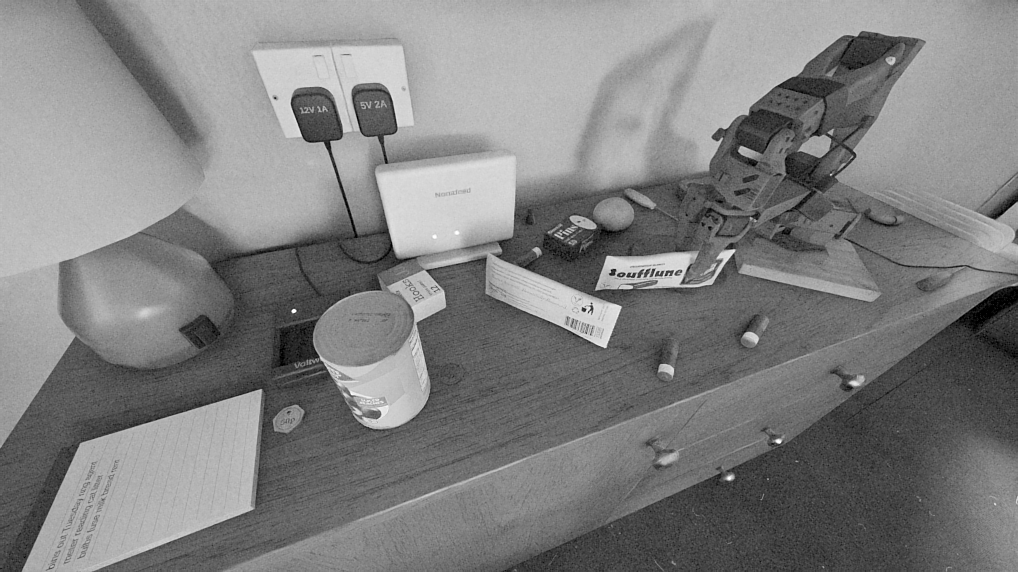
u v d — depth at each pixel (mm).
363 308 287
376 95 375
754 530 854
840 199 459
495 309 425
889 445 1012
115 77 250
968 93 842
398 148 483
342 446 304
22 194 212
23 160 208
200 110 387
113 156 242
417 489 281
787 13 546
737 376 364
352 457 298
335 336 267
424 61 427
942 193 1155
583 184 632
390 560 389
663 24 494
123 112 249
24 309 458
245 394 330
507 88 480
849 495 914
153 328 326
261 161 438
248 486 274
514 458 300
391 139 473
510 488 363
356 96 370
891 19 621
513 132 524
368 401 282
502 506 398
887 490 925
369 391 271
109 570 241
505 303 433
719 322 418
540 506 459
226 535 257
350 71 374
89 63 231
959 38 709
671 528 853
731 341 397
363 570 379
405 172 398
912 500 909
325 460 296
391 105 386
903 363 1221
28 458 292
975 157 1067
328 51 361
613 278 429
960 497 916
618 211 516
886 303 447
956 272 495
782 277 465
